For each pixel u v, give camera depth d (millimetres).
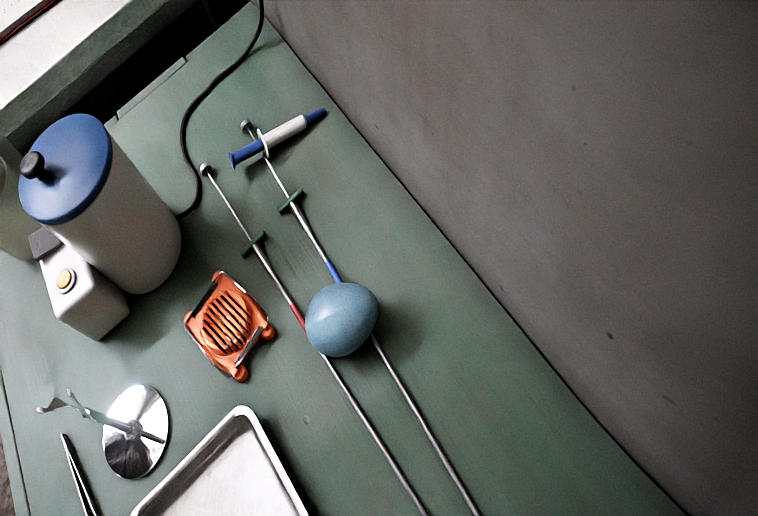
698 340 283
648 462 404
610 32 222
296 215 588
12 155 846
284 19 672
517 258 413
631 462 417
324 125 638
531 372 460
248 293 557
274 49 716
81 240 504
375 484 463
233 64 722
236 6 912
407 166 534
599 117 252
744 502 345
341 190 593
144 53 862
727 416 304
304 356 529
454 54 343
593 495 414
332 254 564
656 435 371
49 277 568
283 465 494
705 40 196
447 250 527
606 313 337
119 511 525
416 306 514
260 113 678
